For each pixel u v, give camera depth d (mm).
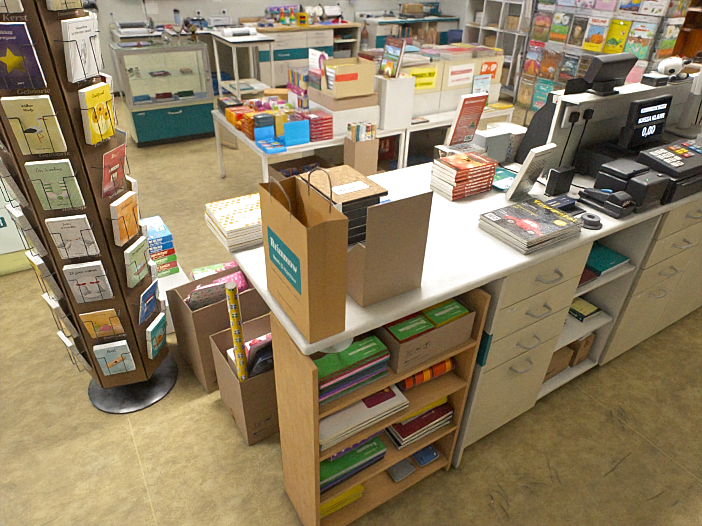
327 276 1070
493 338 1640
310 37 7193
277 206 1074
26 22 1352
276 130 3486
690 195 1932
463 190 1839
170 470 1960
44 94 1458
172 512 1814
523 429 2177
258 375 1886
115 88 6785
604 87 1886
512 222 1585
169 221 3749
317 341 1150
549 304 1743
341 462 1602
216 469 1969
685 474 2006
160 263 2729
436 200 1829
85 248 1730
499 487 1935
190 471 1959
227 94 7102
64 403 2233
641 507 1879
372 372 1402
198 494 1877
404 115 3865
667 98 1983
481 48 4317
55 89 1461
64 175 1561
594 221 1655
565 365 2328
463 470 1995
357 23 7509
